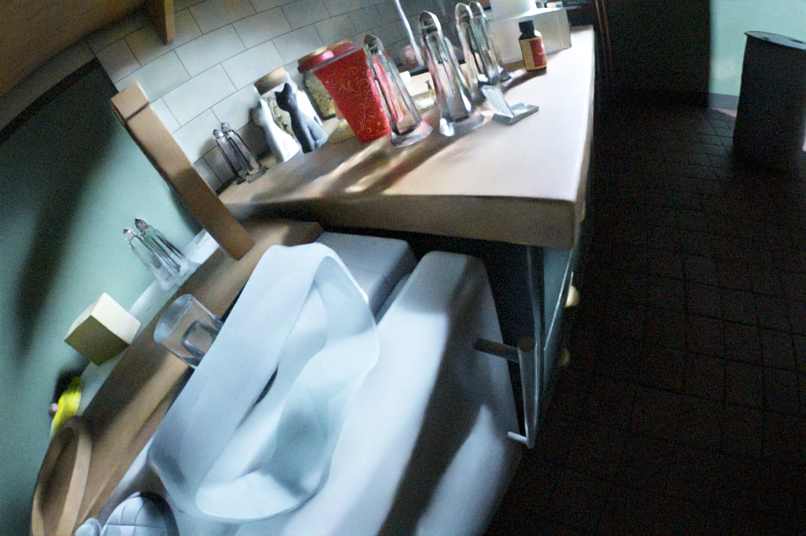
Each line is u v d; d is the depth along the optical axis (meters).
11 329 0.244
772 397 0.422
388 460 0.136
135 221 0.312
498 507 0.652
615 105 1.902
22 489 0.203
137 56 0.345
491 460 0.347
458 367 0.184
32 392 0.268
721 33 0.976
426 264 0.207
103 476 0.146
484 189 0.183
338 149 0.382
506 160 0.199
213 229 0.269
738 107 0.912
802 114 0.532
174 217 0.485
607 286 0.982
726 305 0.683
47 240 0.296
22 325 0.262
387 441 0.136
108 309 0.304
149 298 0.409
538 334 0.302
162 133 0.209
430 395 0.159
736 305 0.659
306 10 0.589
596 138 1.437
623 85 1.787
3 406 0.213
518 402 0.469
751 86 0.732
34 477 0.234
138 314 0.386
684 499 0.427
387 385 0.152
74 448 0.164
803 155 0.744
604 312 0.923
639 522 0.453
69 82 0.266
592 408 0.733
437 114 0.332
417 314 0.179
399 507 0.157
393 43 0.854
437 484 0.201
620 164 1.407
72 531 0.107
